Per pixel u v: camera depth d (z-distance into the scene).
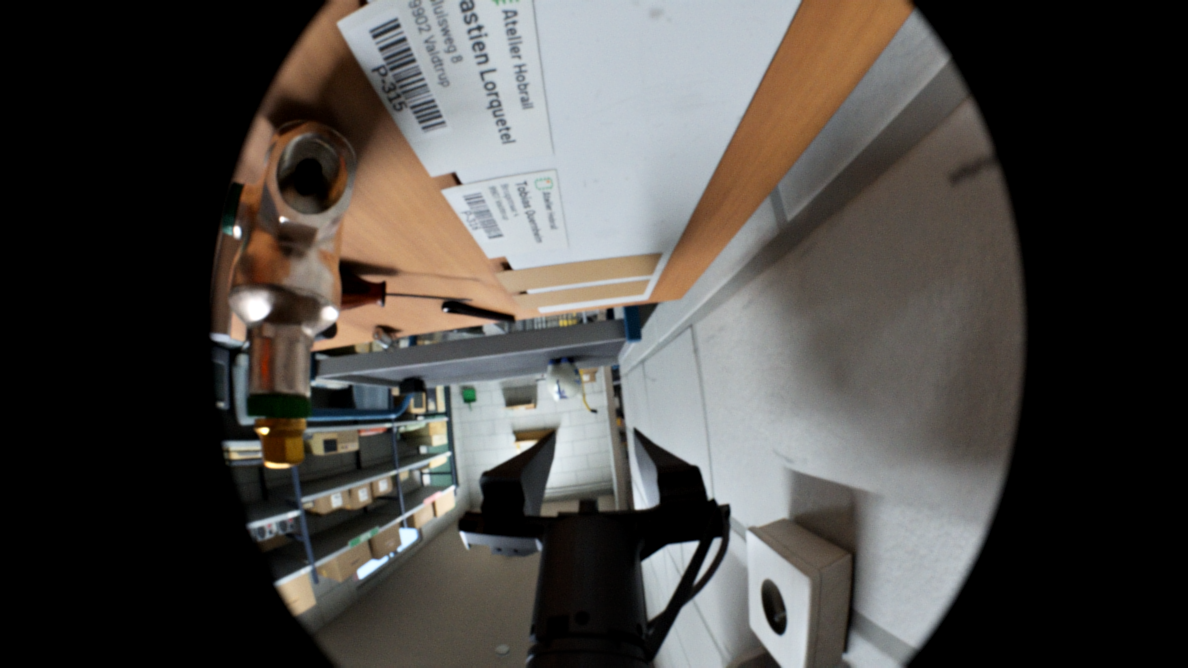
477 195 0.135
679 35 0.076
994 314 0.060
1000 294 0.056
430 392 3.243
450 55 0.068
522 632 1.756
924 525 0.089
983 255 0.063
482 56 0.072
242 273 0.051
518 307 0.332
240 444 0.778
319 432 1.533
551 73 0.084
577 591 0.117
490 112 0.093
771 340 0.229
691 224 0.211
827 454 0.167
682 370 0.484
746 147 0.138
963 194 0.067
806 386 0.188
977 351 0.069
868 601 0.115
